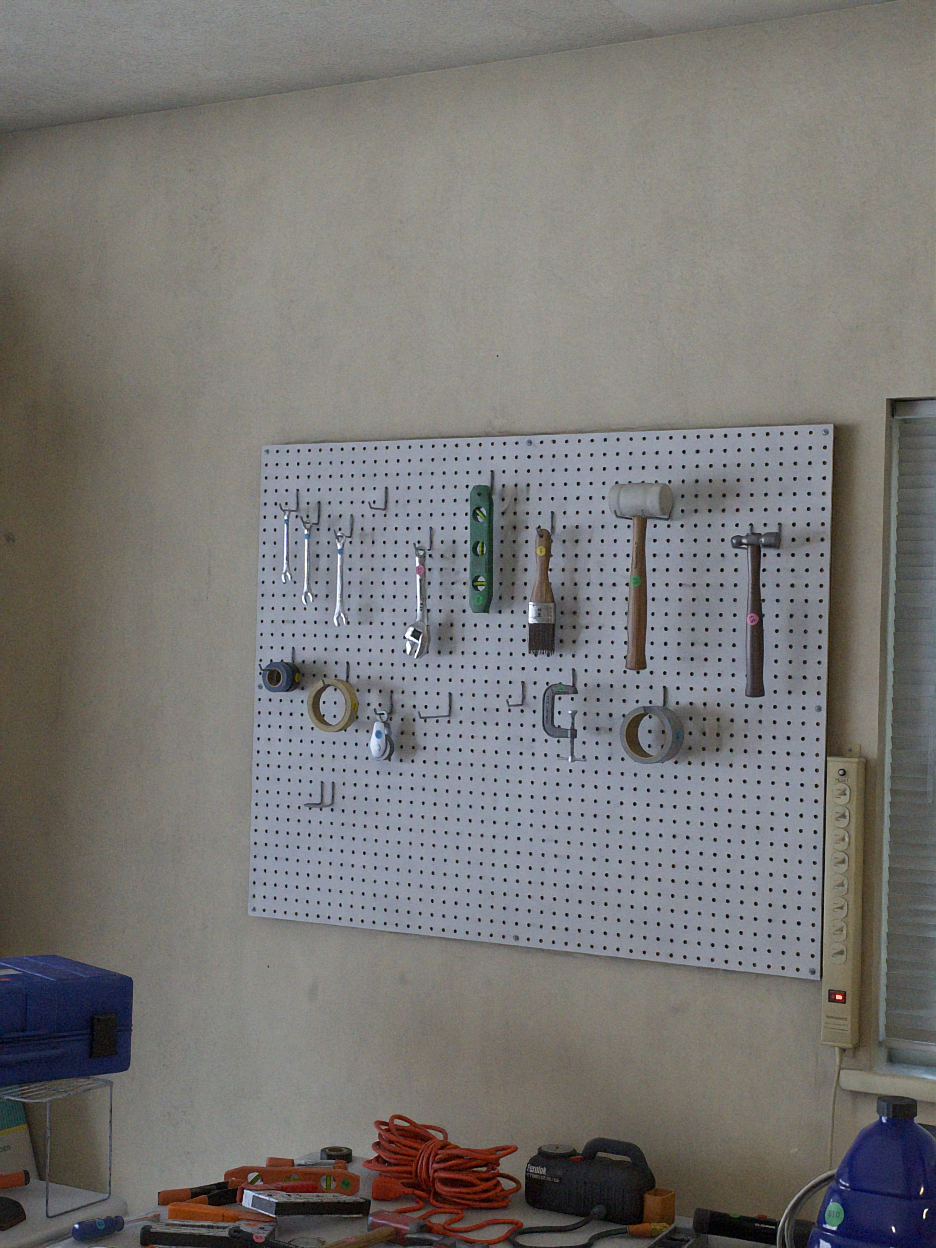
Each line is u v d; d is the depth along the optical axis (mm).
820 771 3267
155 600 4024
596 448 3493
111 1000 3372
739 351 3386
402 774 3711
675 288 3450
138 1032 4017
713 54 3426
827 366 3305
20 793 4196
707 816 3367
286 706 3821
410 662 3679
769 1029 3327
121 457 4079
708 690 3372
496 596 3589
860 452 3272
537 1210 3307
